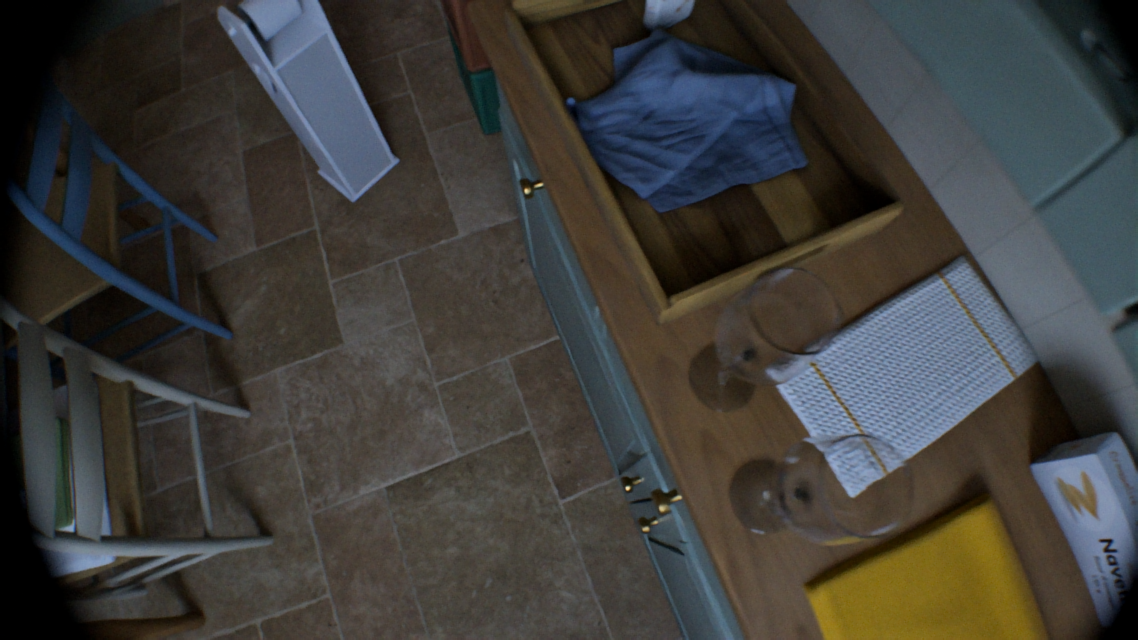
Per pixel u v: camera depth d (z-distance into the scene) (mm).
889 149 647
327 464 1345
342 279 1530
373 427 1383
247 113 1744
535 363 1456
